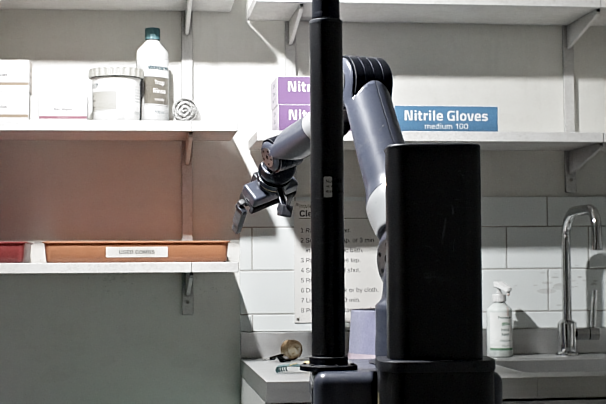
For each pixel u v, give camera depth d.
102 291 3.024
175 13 3.073
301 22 3.103
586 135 2.914
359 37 3.116
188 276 2.876
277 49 3.094
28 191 3.017
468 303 1.919
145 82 2.944
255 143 2.903
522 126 3.147
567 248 3.055
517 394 2.477
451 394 1.897
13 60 2.874
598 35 3.178
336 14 2.075
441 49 3.135
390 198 1.942
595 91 3.170
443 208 1.925
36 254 3.012
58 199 3.024
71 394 3.005
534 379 2.482
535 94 3.154
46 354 3.004
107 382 3.015
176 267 2.805
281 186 2.687
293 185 2.753
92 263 2.787
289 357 2.970
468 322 1.918
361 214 3.085
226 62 3.080
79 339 3.013
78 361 3.010
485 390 1.902
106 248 2.802
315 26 2.069
